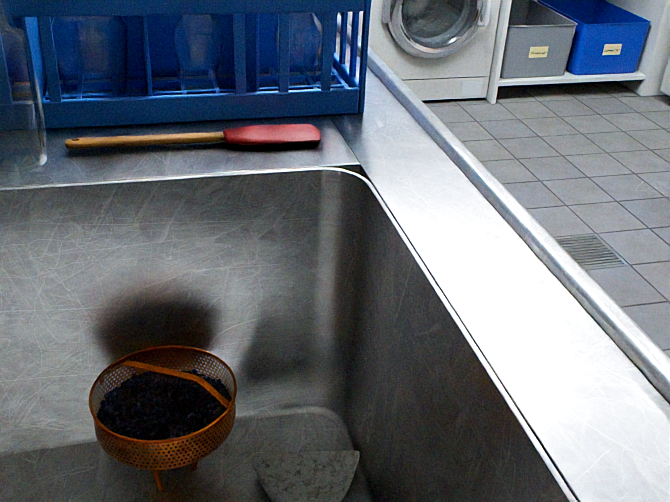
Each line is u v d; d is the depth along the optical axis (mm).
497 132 3304
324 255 851
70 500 820
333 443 907
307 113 918
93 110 854
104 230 775
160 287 822
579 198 2796
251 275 843
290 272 853
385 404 768
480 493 558
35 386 844
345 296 863
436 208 734
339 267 852
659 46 3667
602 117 3511
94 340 834
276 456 866
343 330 885
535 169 2996
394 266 711
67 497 823
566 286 624
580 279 615
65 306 806
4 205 737
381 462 795
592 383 525
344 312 873
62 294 798
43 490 830
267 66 1008
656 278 2351
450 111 3495
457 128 3323
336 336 896
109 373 826
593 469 458
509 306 599
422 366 657
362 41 894
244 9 838
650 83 3761
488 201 752
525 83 3605
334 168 802
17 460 864
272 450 893
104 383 822
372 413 815
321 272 861
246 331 877
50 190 741
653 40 3665
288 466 864
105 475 851
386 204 738
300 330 895
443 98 3574
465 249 671
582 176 2959
